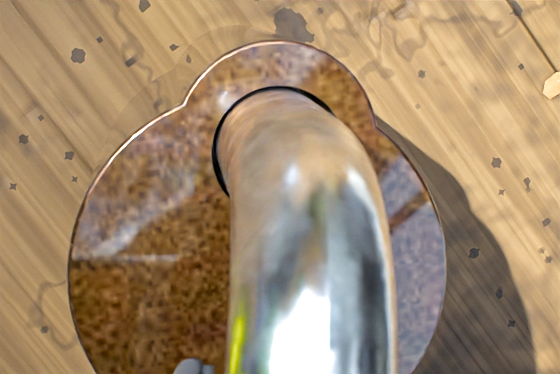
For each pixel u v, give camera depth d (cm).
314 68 11.6
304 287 7.8
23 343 18.2
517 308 18.9
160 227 11.7
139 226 11.7
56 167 17.8
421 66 18.1
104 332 11.9
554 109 18.5
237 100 11.9
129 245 11.7
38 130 17.7
